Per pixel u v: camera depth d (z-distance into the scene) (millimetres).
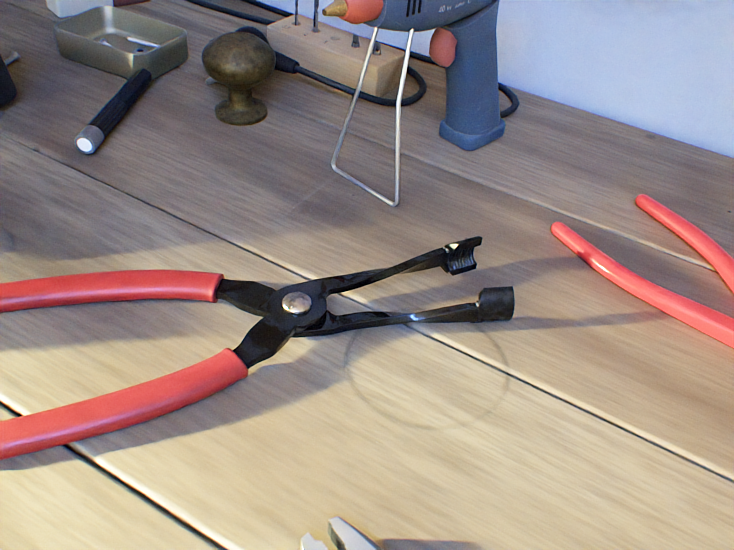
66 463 319
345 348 382
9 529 295
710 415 366
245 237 445
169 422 339
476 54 487
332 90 598
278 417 345
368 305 410
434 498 319
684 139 598
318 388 360
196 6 708
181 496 311
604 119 595
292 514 308
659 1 556
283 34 611
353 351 381
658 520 319
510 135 564
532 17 612
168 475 318
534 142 558
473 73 498
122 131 527
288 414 347
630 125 590
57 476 314
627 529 314
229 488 315
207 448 329
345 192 489
